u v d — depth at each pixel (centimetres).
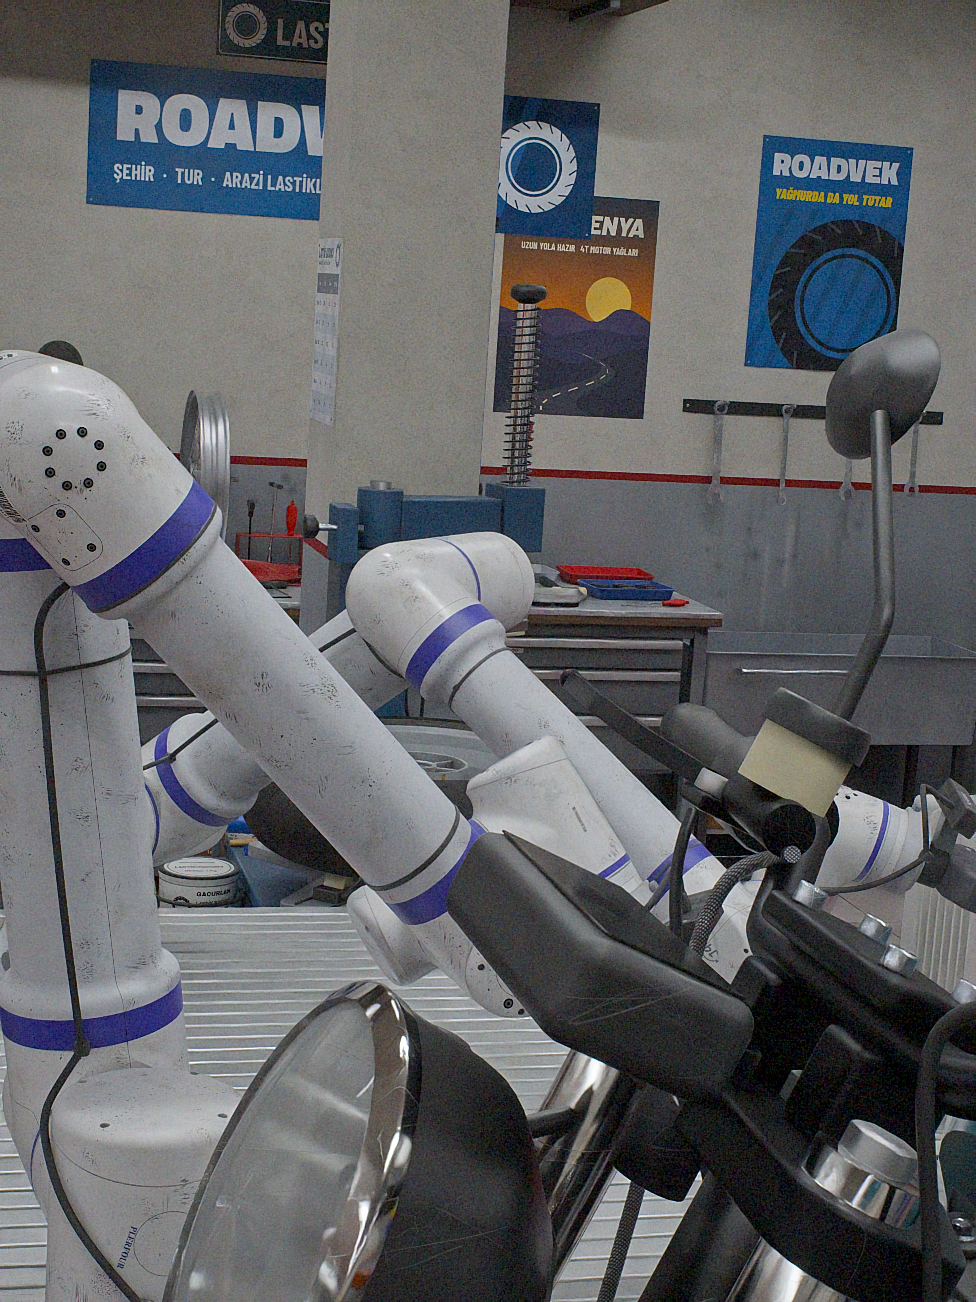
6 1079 194.1
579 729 248.7
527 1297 73.4
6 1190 225.7
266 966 303.7
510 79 633.5
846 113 661.0
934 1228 66.8
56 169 606.3
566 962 70.0
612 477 663.0
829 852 246.2
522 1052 275.9
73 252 611.4
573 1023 69.5
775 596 683.4
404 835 175.5
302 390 634.5
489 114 422.8
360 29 413.8
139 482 161.5
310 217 625.9
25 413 158.7
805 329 669.8
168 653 168.4
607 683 602.3
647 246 652.7
